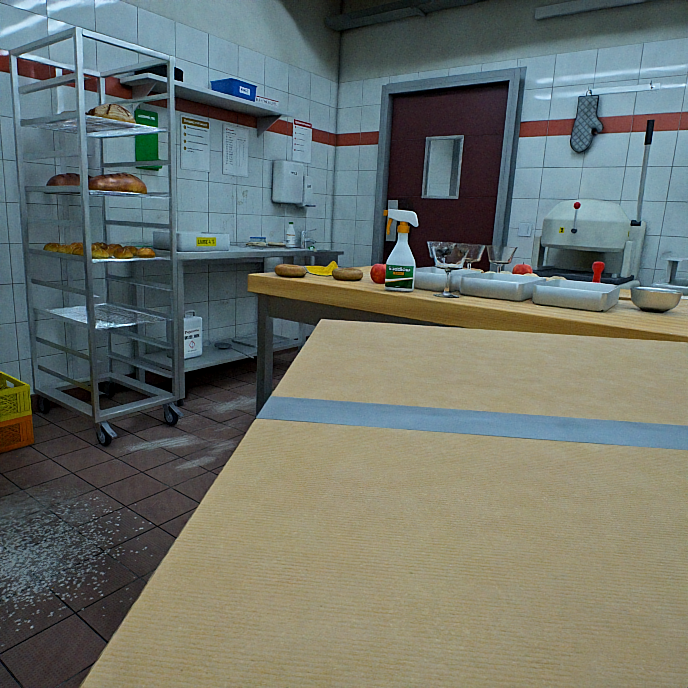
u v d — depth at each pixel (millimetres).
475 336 839
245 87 3354
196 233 3266
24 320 2754
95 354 2388
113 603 1503
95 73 2754
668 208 3136
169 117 2487
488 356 712
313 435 423
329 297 1576
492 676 202
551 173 3502
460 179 3863
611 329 1129
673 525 315
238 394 3336
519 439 435
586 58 3278
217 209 3627
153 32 3042
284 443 405
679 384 622
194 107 3345
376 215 4261
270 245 3693
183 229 3437
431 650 214
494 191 3727
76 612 1462
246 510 310
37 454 2385
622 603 246
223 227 3695
